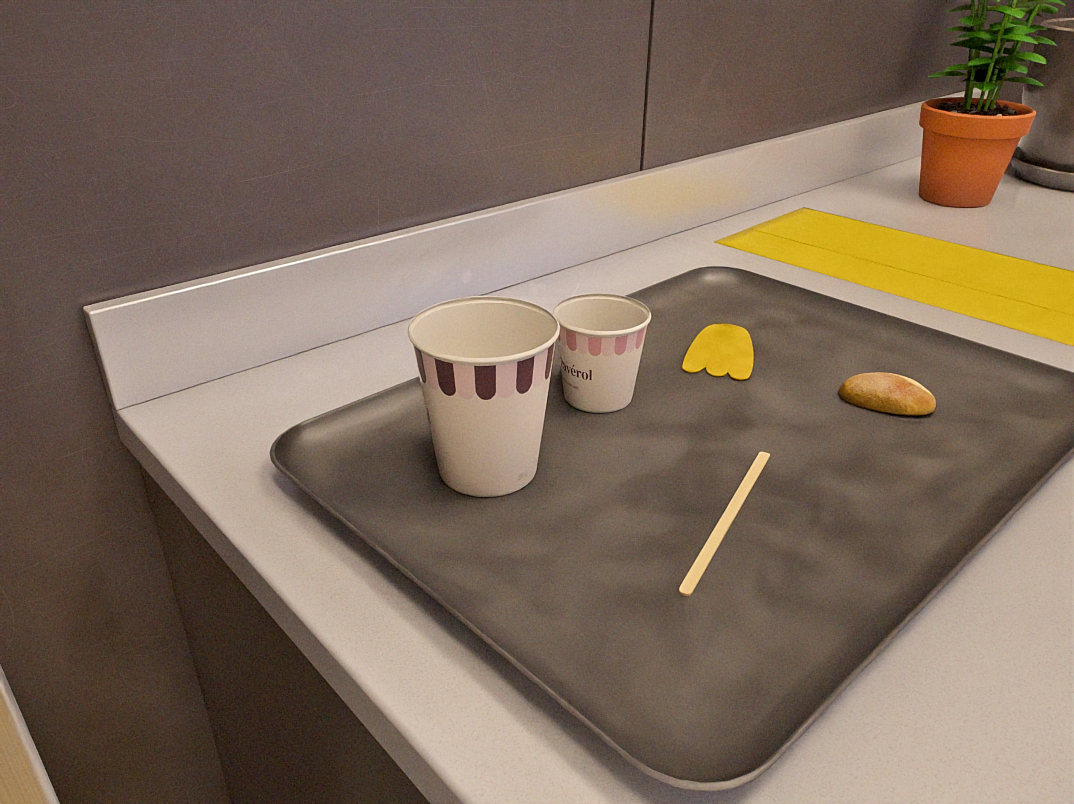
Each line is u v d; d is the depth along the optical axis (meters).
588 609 0.396
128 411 0.558
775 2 0.865
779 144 0.937
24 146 0.482
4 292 0.503
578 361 0.532
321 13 0.563
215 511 0.465
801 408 0.559
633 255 0.821
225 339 0.589
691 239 0.863
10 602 0.577
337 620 0.394
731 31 0.838
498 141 0.700
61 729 0.640
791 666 0.367
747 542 0.439
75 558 0.595
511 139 0.708
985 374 0.601
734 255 0.823
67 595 0.602
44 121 0.483
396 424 0.538
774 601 0.401
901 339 0.644
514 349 0.490
